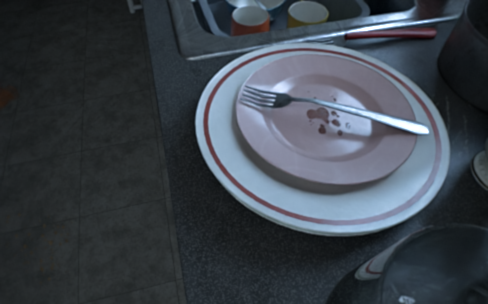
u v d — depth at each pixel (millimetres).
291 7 670
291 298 274
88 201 1332
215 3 852
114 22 2086
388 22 511
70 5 2207
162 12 527
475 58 380
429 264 291
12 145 1497
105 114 1616
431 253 298
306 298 274
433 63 459
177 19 508
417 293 277
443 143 331
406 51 474
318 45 427
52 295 1115
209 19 596
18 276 1150
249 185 298
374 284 281
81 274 1160
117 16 2126
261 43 475
